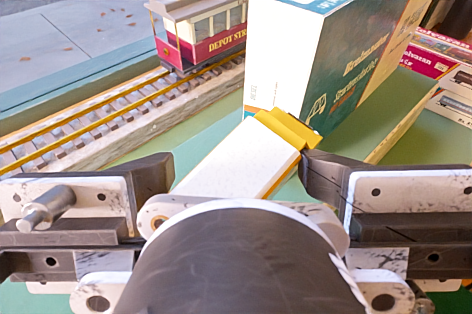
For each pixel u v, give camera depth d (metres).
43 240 0.086
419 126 0.549
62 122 0.485
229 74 0.605
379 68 0.401
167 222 0.065
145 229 0.073
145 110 0.513
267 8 0.215
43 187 0.089
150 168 0.138
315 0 0.206
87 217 0.092
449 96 0.540
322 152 0.151
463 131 0.539
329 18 0.195
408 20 0.375
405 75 0.489
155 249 0.056
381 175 0.086
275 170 0.145
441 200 0.087
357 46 0.274
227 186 0.141
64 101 0.583
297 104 0.247
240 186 0.141
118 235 0.086
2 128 0.529
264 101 0.276
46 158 0.447
